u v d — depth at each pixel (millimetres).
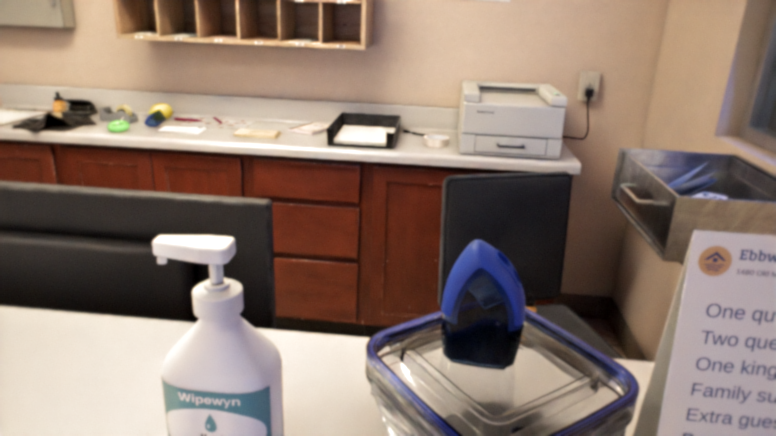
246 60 2496
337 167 2170
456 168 2148
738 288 330
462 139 2103
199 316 360
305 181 2201
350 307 2369
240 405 367
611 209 2564
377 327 2483
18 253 651
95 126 2324
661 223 1384
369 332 2496
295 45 2207
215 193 2262
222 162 2208
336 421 456
